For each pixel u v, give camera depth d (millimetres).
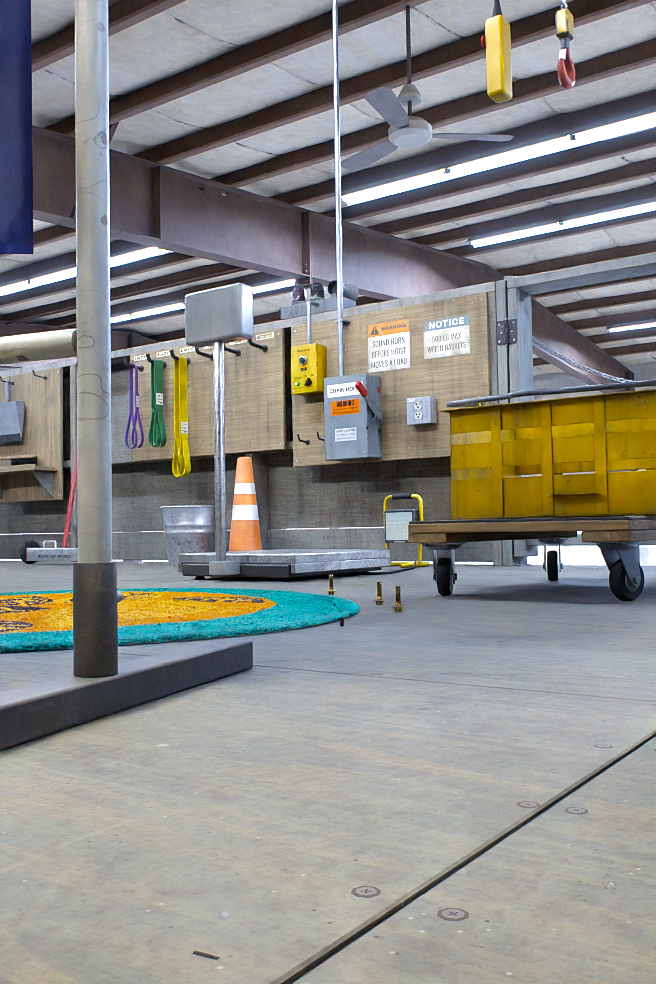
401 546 3792
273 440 4039
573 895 357
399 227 11167
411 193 9962
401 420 3669
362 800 487
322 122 7612
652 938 318
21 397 5058
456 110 7492
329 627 1360
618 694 781
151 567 3898
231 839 428
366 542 3891
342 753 590
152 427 4400
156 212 8010
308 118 7527
